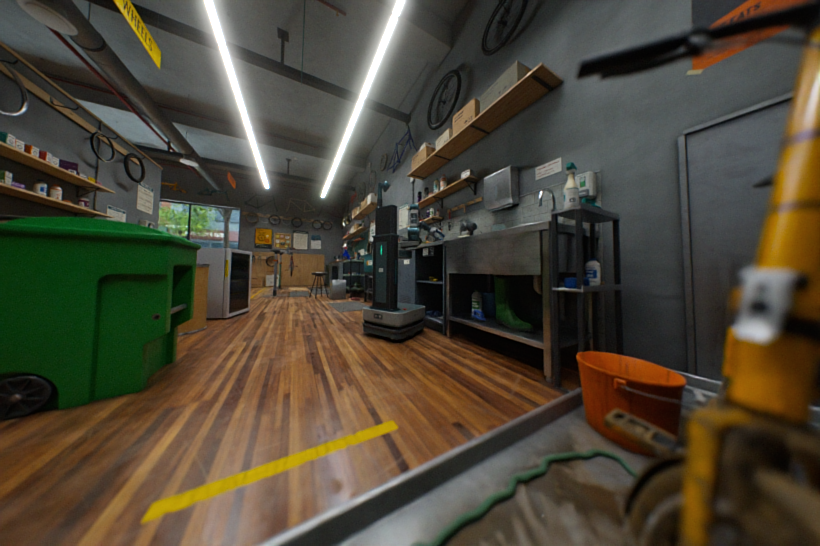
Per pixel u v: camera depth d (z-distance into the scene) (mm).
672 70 1137
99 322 929
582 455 615
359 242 6405
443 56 2893
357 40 2995
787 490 172
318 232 8258
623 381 642
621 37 1321
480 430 768
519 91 1692
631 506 327
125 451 662
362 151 5774
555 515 471
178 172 6455
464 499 502
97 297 916
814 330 203
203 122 4475
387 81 3637
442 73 2963
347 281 5392
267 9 2651
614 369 821
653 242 1180
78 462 623
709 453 214
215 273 2439
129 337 973
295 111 4348
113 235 928
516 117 1941
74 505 510
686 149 1075
